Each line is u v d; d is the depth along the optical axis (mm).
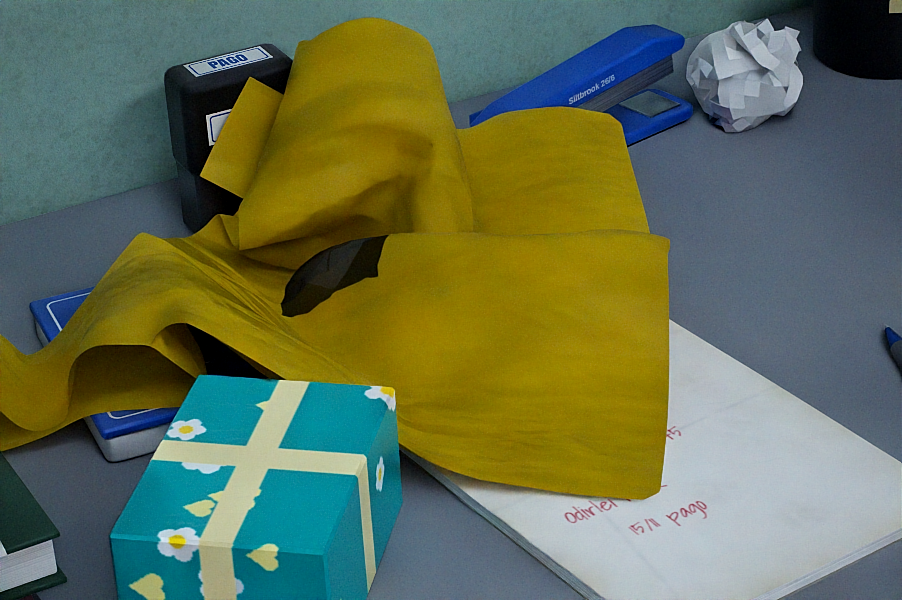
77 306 1032
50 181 1161
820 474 909
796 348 1005
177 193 1165
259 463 847
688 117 1206
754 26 1179
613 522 887
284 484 834
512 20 1255
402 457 945
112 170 1176
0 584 798
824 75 1251
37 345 1039
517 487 911
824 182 1141
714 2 1318
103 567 889
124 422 945
